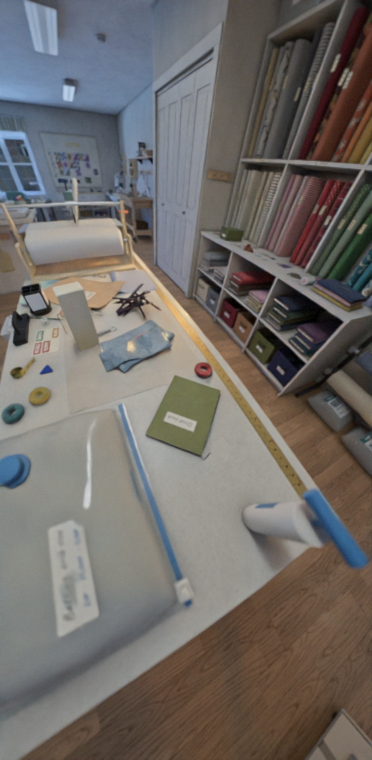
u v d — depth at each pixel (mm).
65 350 610
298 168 1227
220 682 673
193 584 293
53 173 4815
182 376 580
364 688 673
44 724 190
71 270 988
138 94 3070
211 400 519
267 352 1681
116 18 1480
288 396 1708
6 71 2433
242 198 1687
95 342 623
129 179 4789
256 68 1098
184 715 613
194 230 1933
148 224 4743
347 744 530
